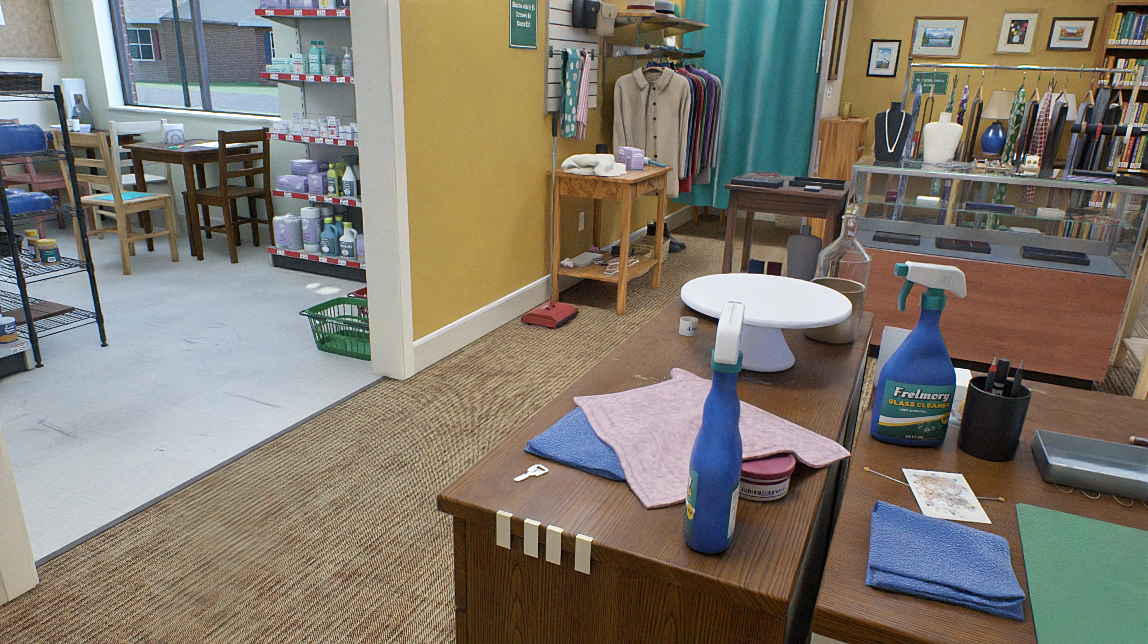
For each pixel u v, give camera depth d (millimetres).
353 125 4727
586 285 4937
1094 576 834
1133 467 1073
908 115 3708
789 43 5721
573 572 906
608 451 1038
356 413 3059
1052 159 4742
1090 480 1007
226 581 2063
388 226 3172
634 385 1300
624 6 4956
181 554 2167
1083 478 1009
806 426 1171
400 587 2062
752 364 1372
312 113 5107
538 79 4075
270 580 2072
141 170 5233
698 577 823
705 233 6613
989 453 1081
